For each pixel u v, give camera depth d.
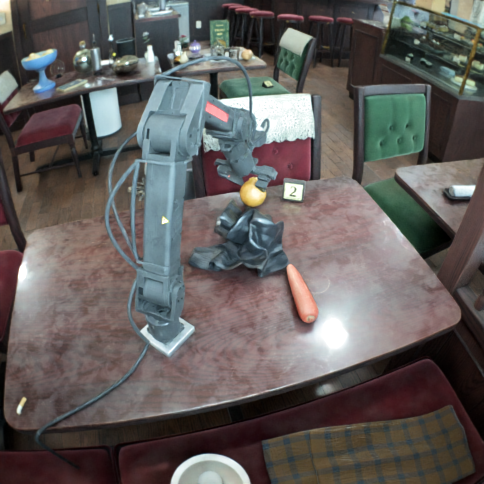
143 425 1.123
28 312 0.703
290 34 2.436
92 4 2.533
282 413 0.799
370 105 1.406
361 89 1.362
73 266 0.818
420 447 0.682
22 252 1.251
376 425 0.740
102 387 0.593
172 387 0.607
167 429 1.120
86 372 0.612
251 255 0.830
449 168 1.227
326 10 4.308
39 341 0.651
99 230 0.919
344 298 0.772
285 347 0.680
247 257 0.837
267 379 0.628
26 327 0.673
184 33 5.003
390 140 1.521
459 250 0.786
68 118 2.120
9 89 1.920
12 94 1.985
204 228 0.934
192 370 0.636
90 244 0.878
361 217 0.983
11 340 0.642
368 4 4.354
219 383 0.619
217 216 0.971
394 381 0.843
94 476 0.631
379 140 1.503
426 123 1.600
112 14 2.667
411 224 1.356
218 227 0.872
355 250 0.885
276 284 0.800
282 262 0.823
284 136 1.247
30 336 0.657
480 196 0.689
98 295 0.757
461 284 0.828
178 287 0.609
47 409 0.540
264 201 1.025
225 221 0.872
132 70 2.013
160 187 0.542
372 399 0.806
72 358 0.632
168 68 3.239
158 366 0.638
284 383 0.622
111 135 2.770
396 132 1.518
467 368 0.818
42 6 2.353
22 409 0.529
